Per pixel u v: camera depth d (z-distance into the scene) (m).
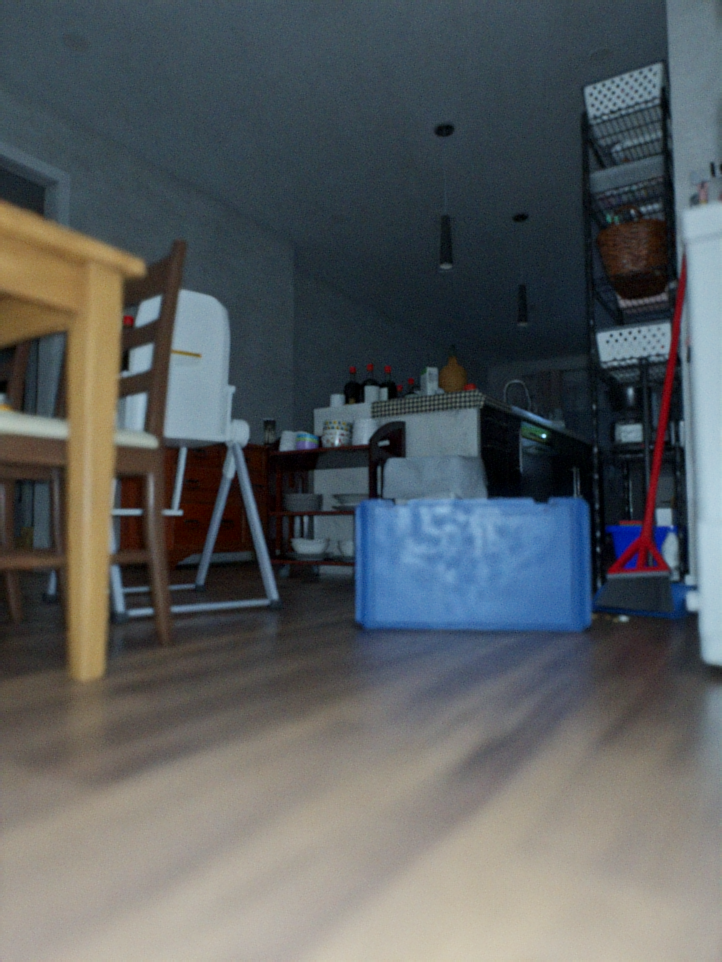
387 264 6.289
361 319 7.328
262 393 5.388
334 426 3.322
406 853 0.533
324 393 6.676
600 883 0.486
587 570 1.678
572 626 1.630
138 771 0.713
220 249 5.041
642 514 4.711
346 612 2.014
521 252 6.018
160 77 3.632
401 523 1.717
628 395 2.358
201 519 4.131
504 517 1.685
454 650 1.398
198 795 0.649
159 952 0.408
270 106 3.895
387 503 1.714
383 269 6.413
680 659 1.289
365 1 3.107
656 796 0.641
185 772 0.710
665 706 0.958
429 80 3.670
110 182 4.217
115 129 4.110
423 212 5.239
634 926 0.432
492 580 1.678
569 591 1.653
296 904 0.461
